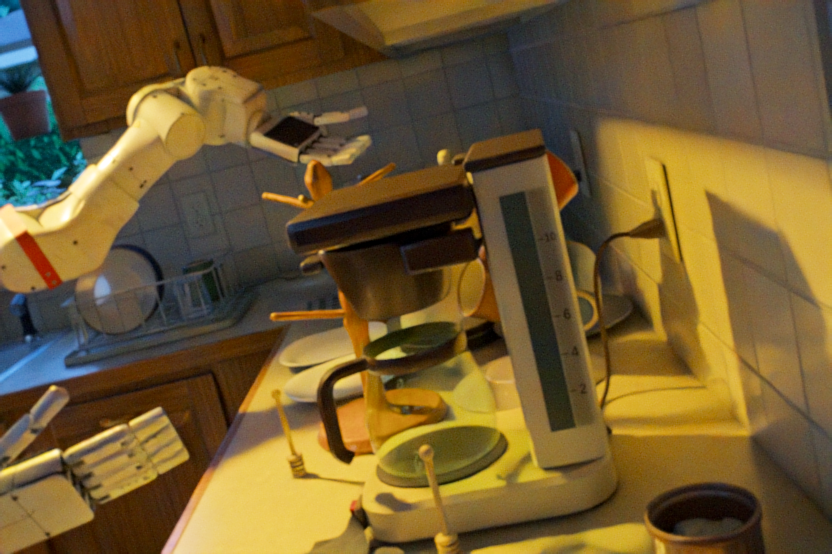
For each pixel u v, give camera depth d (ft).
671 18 2.837
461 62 7.916
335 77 7.948
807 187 2.078
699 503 2.529
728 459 2.936
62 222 4.335
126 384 6.501
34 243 4.243
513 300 2.734
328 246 2.726
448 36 6.574
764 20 2.100
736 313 2.883
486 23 6.351
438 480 2.954
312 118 4.854
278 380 5.041
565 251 2.714
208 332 6.641
